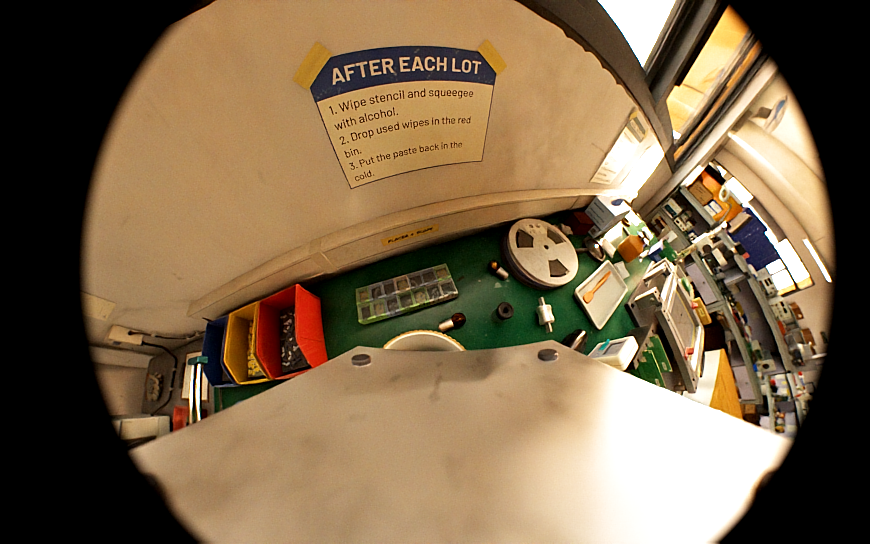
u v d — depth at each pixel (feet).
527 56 0.285
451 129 0.519
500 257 1.095
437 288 0.921
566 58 0.278
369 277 0.933
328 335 0.718
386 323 0.807
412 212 0.788
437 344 0.608
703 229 2.110
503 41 0.235
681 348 0.527
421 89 0.345
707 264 0.806
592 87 0.392
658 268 0.944
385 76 0.268
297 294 0.600
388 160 0.538
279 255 0.590
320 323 0.726
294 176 0.382
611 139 0.748
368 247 0.777
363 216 0.716
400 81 0.299
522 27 0.186
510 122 0.556
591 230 1.343
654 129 0.668
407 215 0.775
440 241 1.175
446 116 0.463
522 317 0.890
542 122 0.579
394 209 0.772
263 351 0.439
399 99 0.352
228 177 0.204
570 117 0.564
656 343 0.558
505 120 0.542
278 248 0.559
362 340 0.741
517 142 0.666
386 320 0.816
